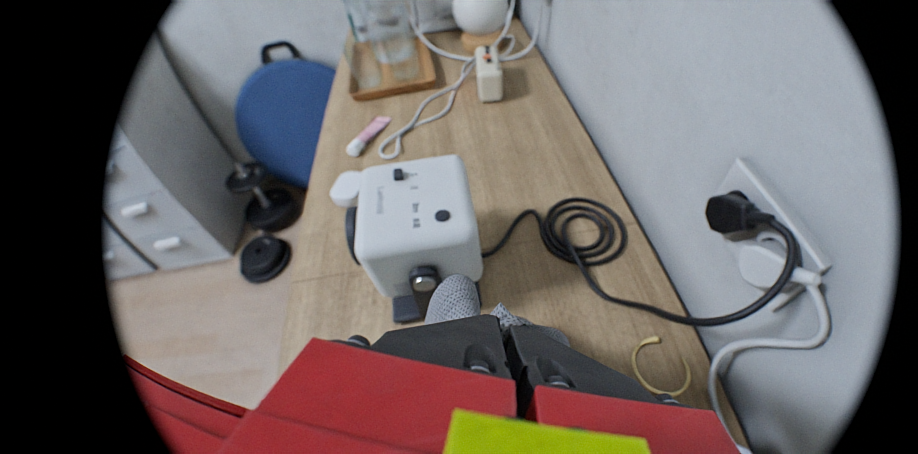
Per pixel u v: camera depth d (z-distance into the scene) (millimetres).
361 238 322
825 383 238
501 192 548
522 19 976
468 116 676
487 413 60
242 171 1222
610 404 69
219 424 53
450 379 66
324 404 53
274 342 1111
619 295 434
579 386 78
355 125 669
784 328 281
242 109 1219
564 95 715
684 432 65
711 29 305
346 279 457
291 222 1435
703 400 352
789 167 254
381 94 717
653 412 69
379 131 654
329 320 421
